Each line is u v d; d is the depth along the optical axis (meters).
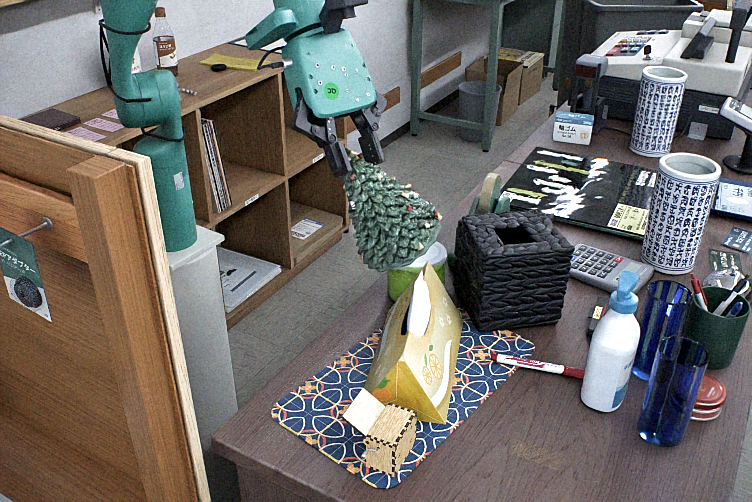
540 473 0.870
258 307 2.695
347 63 0.877
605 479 0.861
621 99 1.850
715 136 1.770
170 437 0.851
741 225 1.399
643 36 2.057
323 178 3.014
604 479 0.861
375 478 0.860
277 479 0.884
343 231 3.057
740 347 1.075
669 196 1.183
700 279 1.234
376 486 0.849
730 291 1.025
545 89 4.837
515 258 1.040
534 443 0.912
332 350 1.070
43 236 0.781
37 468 0.999
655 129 1.639
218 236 1.404
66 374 0.950
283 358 2.444
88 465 1.005
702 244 1.336
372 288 1.210
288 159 2.698
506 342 1.082
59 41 2.046
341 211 3.046
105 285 0.723
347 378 1.013
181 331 1.411
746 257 1.297
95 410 0.954
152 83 1.205
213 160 2.242
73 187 0.674
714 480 0.858
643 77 1.618
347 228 3.081
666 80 1.577
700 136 1.783
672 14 3.185
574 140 1.738
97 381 0.913
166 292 0.763
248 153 2.614
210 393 1.512
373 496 0.840
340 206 3.036
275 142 2.522
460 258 1.145
